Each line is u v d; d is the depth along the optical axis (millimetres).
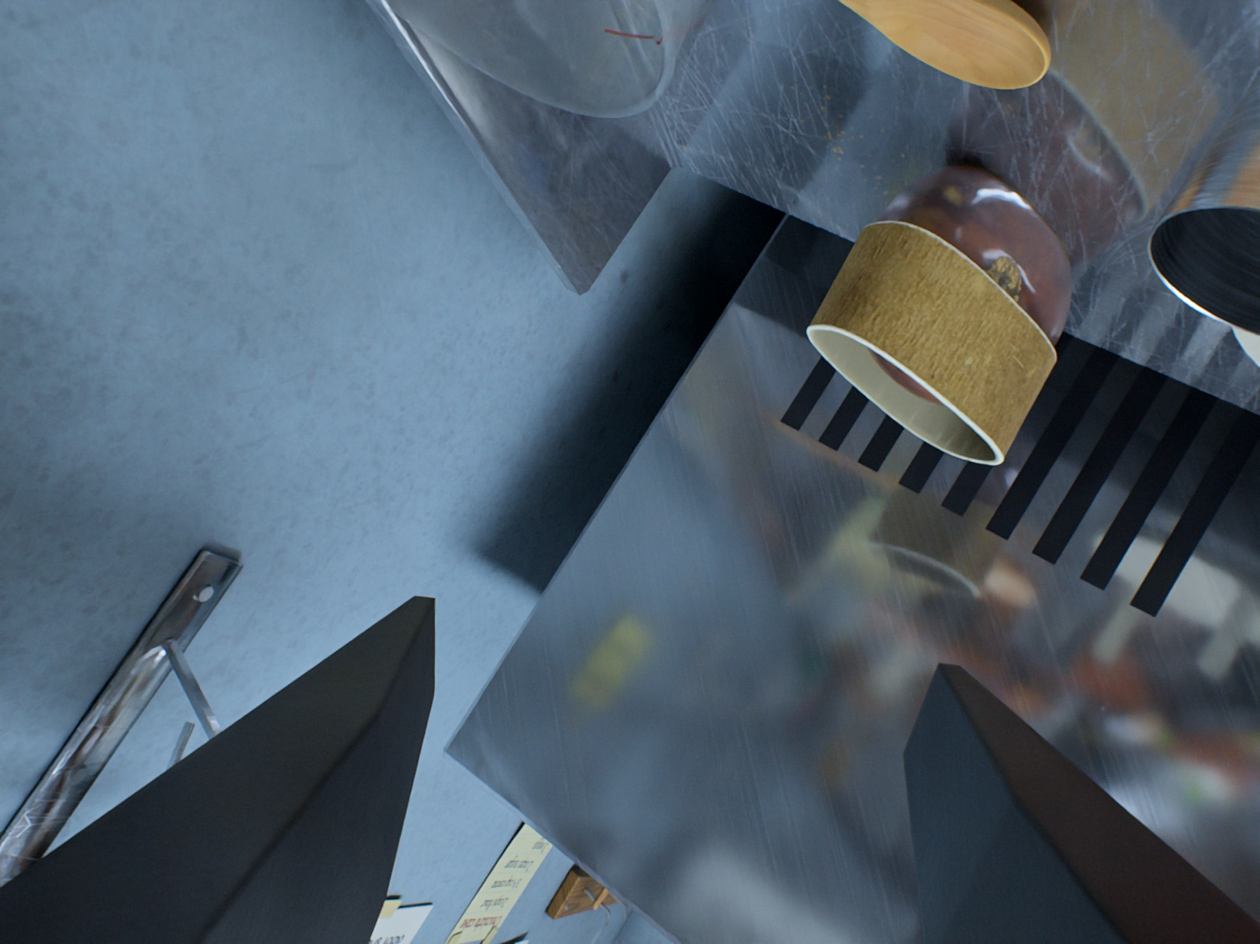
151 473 492
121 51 387
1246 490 601
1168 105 371
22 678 489
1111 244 464
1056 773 64
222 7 411
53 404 433
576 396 797
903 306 447
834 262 711
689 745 644
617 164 604
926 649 623
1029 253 469
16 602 465
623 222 641
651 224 766
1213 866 555
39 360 418
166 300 453
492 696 688
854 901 595
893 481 656
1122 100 382
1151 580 600
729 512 680
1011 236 463
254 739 57
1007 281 465
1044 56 363
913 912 585
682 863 625
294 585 622
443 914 1103
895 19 393
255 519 566
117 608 516
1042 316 479
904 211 460
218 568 553
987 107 429
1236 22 325
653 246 785
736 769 632
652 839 634
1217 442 613
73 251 408
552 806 656
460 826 1025
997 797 63
